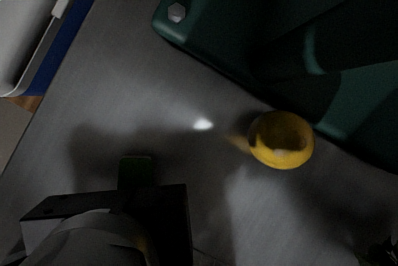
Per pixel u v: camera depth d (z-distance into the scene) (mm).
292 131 238
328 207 334
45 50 447
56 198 228
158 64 295
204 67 300
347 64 149
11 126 1024
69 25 484
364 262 330
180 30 264
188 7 263
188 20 264
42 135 291
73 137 294
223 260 327
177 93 300
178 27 264
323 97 286
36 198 297
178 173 310
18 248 301
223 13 266
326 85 285
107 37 287
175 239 199
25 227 196
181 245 200
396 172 309
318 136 322
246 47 272
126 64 291
